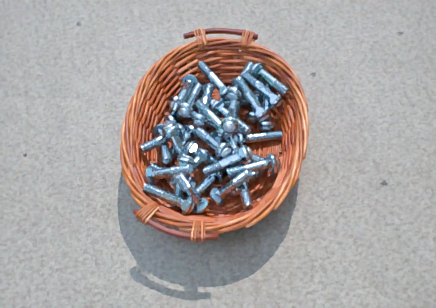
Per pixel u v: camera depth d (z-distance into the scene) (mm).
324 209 1154
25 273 1099
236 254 1110
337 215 1147
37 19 1438
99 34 1408
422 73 1325
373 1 1445
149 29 1413
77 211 1164
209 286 1078
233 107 1177
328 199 1166
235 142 1178
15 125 1275
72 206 1170
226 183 1168
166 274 1092
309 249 1112
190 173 1090
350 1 1447
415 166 1201
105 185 1193
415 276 1080
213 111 1207
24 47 1391
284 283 1078
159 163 1195
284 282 1079
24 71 1353
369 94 1298
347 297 1062
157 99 1228
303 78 1325
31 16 1444
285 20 1419
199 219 1070
